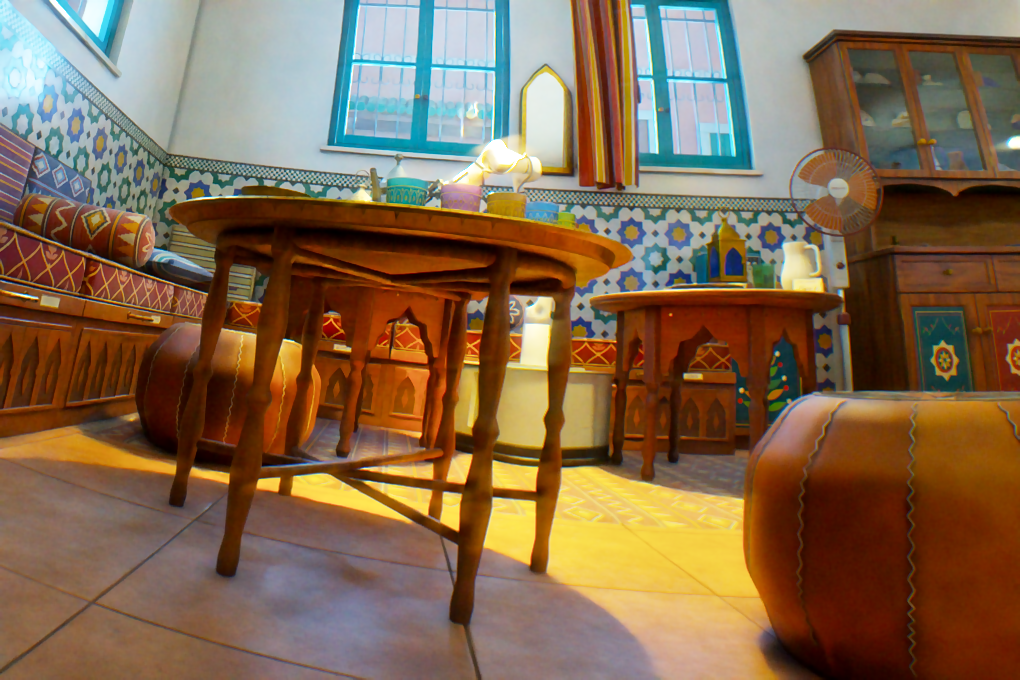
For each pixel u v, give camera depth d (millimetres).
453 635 563
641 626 573
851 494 451
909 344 1944
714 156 3017
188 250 3364
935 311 1966
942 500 381
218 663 468
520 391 1746
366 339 1704
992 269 1943
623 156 2990
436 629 577
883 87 2608
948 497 379
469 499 662
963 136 2411
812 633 432
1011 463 362
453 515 1079
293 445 1164
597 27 3394
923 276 2046
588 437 1686
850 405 526
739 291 1415
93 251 1898
